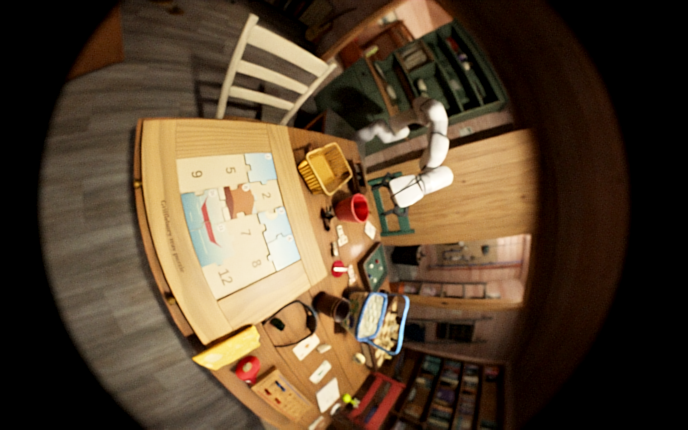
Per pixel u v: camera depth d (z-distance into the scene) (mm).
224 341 175
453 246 2315
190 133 210
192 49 629
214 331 180
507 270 1633
